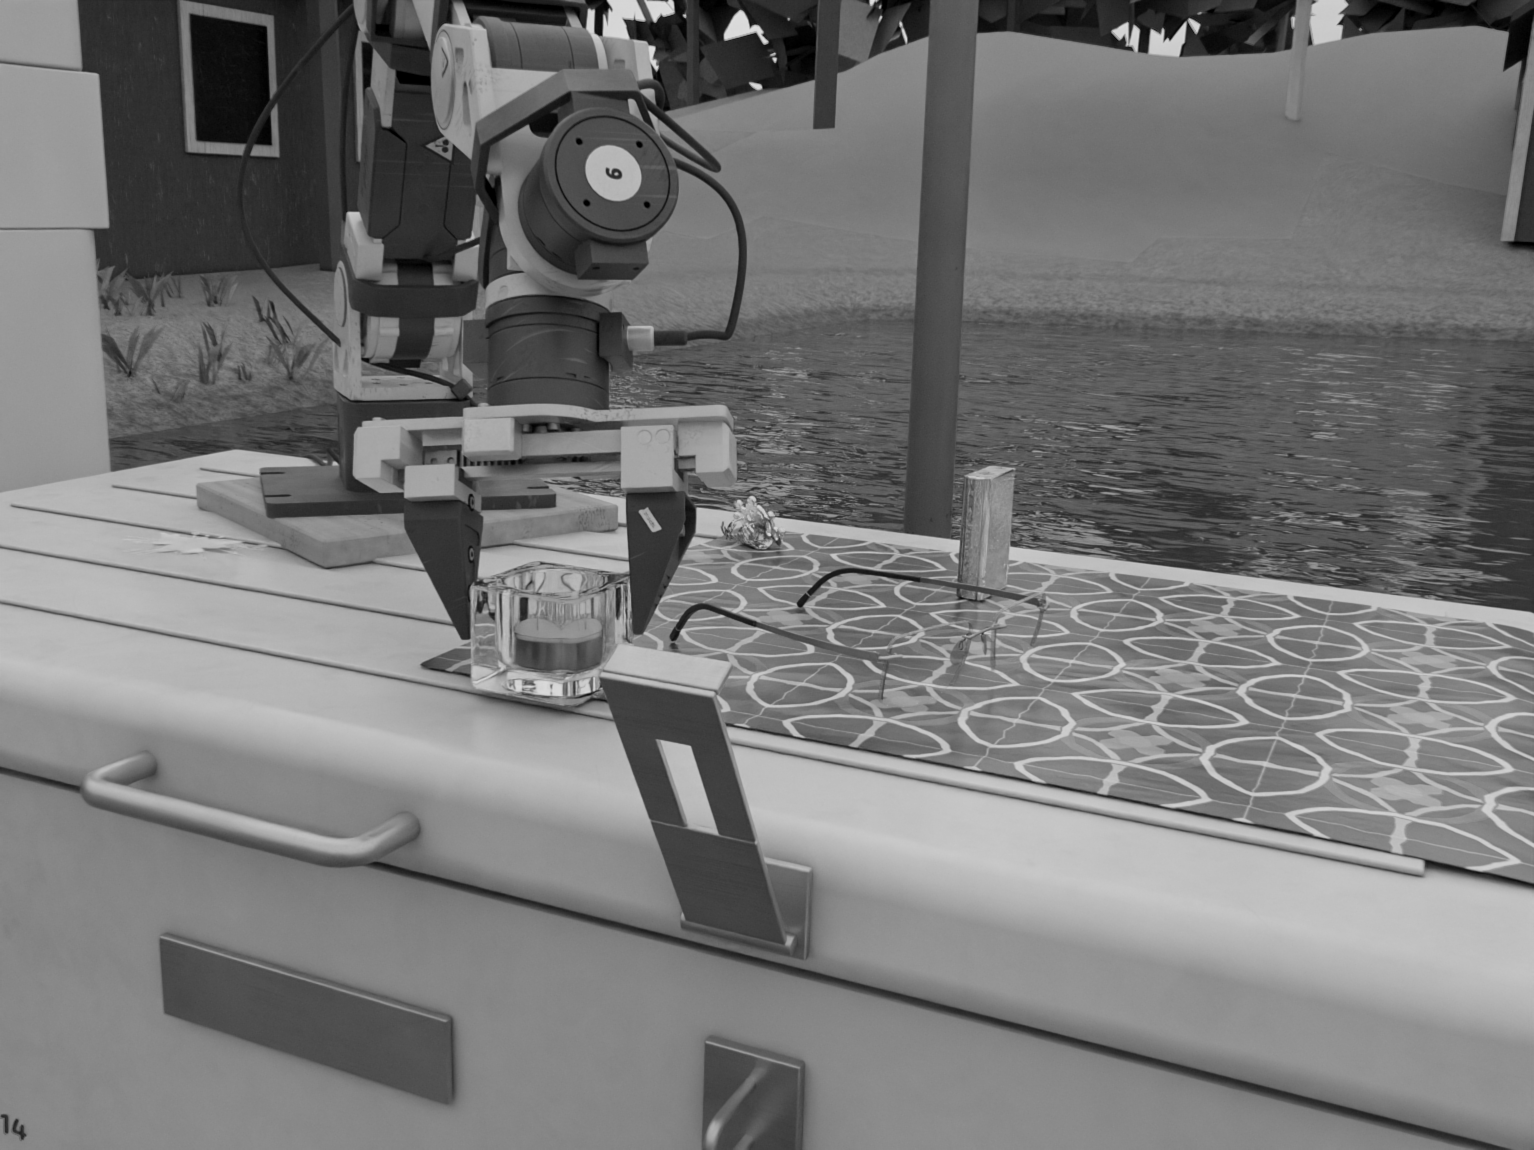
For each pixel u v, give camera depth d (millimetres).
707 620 788
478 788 595
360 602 806
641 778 498
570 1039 616
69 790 710
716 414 657
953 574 903
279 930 672
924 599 844
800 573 893
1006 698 679
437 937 634
